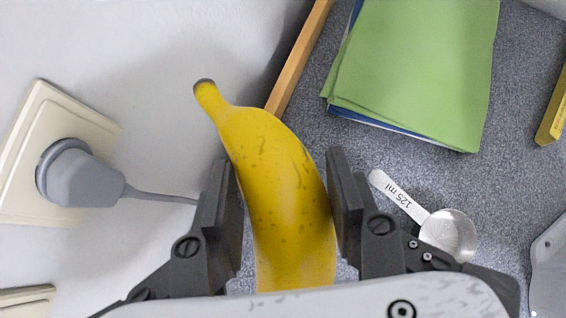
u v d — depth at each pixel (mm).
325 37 405
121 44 181
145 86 220
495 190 330
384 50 343
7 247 143
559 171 321
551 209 313
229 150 132
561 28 364
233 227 118
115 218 240
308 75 394
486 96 319
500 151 339
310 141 373
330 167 118
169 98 254
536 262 293
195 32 251
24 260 157
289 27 462
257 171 123
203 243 96
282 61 494
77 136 164
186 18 231
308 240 121
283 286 120
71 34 142
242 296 66
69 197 143
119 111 203
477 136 308
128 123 217
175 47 234
